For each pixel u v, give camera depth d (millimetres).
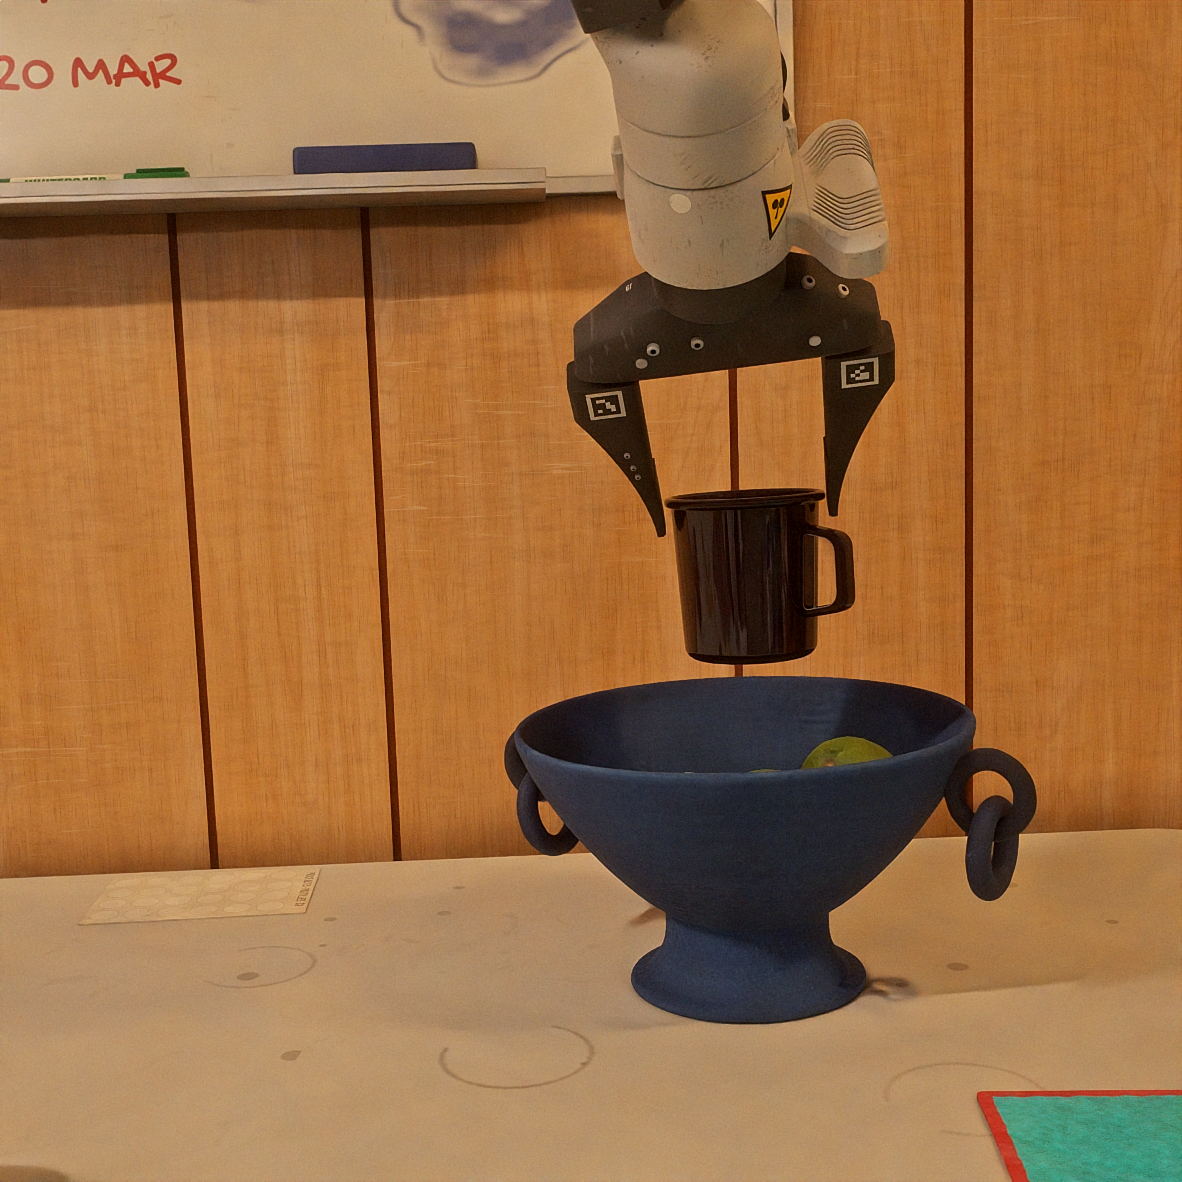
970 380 1158
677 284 680
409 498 1151
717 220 648
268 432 1140
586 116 1110
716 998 854
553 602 1165
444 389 1142
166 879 1131
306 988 915
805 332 725
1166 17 1127
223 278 1125
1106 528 1175
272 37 1095
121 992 918
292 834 1181
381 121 1105
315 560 1154
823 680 994
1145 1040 805
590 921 1014
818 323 721
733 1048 812
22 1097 782
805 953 865
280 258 1125
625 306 724
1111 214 1144
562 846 952
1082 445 1166
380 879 1118
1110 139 1137
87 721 1163
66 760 1166
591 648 1171
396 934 1002
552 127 1110
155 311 1126
